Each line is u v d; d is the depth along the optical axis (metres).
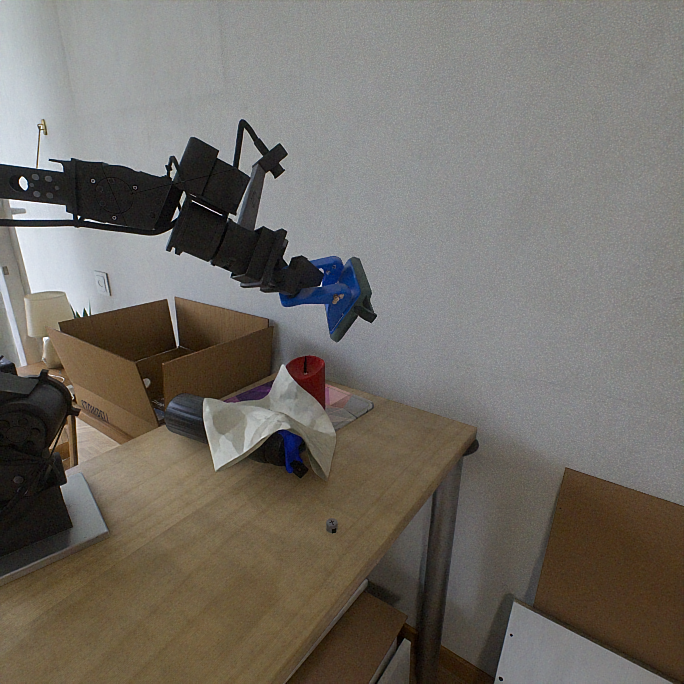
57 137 1.497
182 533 0.558
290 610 0.458
